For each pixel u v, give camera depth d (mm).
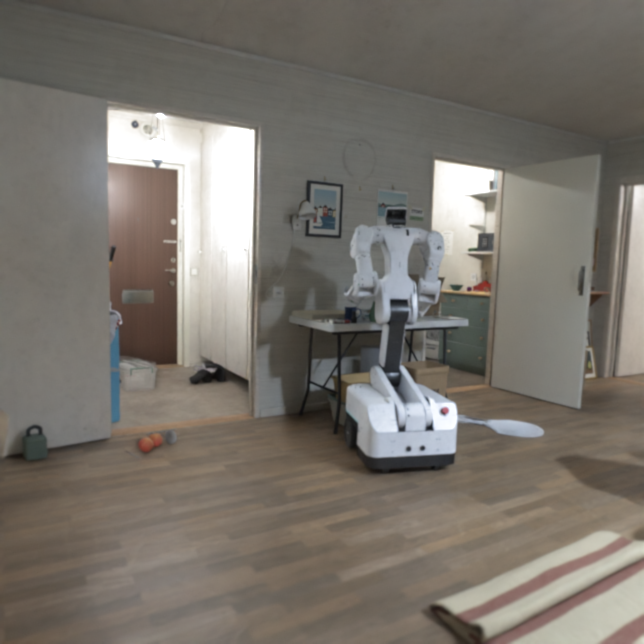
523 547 2176
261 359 3867
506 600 1752
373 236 3109
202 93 3444
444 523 2366
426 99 4334
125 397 4332
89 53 3089
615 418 4141
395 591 1858
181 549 2086
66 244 3049
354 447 3322
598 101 4307
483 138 4720
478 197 5983
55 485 2625
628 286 5677
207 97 3463
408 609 1761
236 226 4691
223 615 1702
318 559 2048
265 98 3663
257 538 2190
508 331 4921
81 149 3045
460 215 6410
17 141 2838
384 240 3132
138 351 5499
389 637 1623
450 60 3569
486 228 6069
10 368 2932
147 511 2391
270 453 3173
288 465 2994
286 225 3849
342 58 3599
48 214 2973
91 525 2246
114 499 2498
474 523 2373
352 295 3273
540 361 4646
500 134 4820
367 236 3056
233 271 4783
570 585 1803
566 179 4378
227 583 1874
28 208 2906
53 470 2809
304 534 2235
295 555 2071
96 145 3094
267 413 3924
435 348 6490
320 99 3874
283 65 3681
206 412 3983
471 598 1756
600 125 5015
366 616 1719
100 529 2216
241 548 2109
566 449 3391
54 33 2988
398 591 1858
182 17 3044
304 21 3056
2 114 2781
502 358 4988
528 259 4713
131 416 3819
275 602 1777
